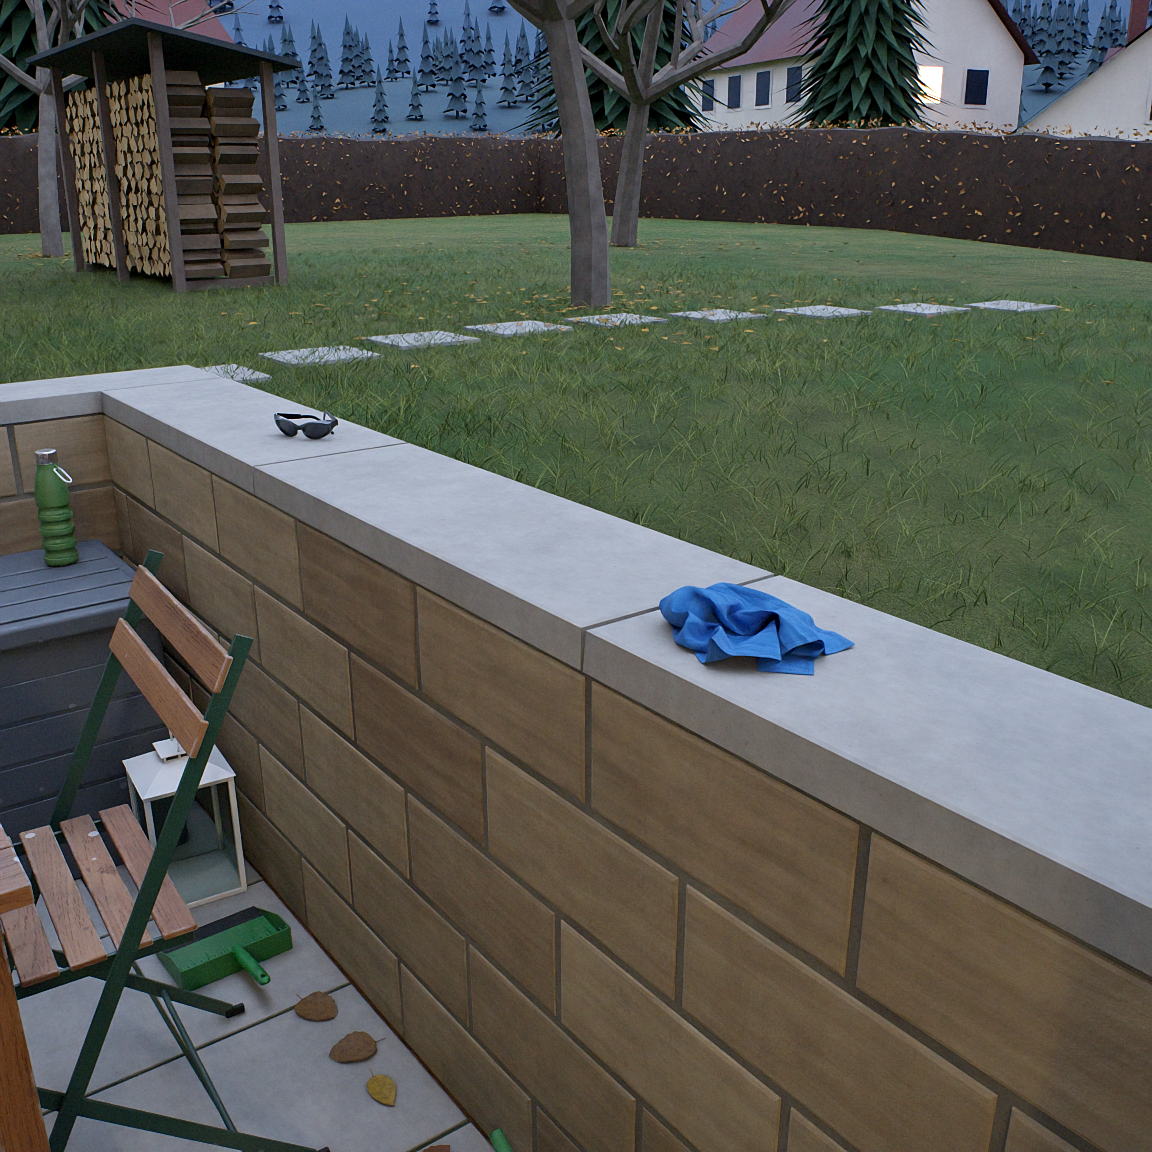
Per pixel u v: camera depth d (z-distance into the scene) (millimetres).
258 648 2080
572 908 1358
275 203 8264
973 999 889
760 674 1110
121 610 2213
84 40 8134
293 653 1932
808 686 1084
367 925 1925
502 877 1486
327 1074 1823
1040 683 1087
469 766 1497
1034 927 830
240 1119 1732
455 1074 1744
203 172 8015
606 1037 1356
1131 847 819
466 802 1525
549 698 1304
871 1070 999
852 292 7536
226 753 2367
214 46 7649
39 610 2169
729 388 4109
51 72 9505
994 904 855
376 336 5600
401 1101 1770
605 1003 1342
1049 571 3103
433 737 1565
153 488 2420
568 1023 1424
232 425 2227
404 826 1708
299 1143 1689
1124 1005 781
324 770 1927
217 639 2264
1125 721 1010
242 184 8140
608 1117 1391
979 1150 914
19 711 2165
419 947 1755
